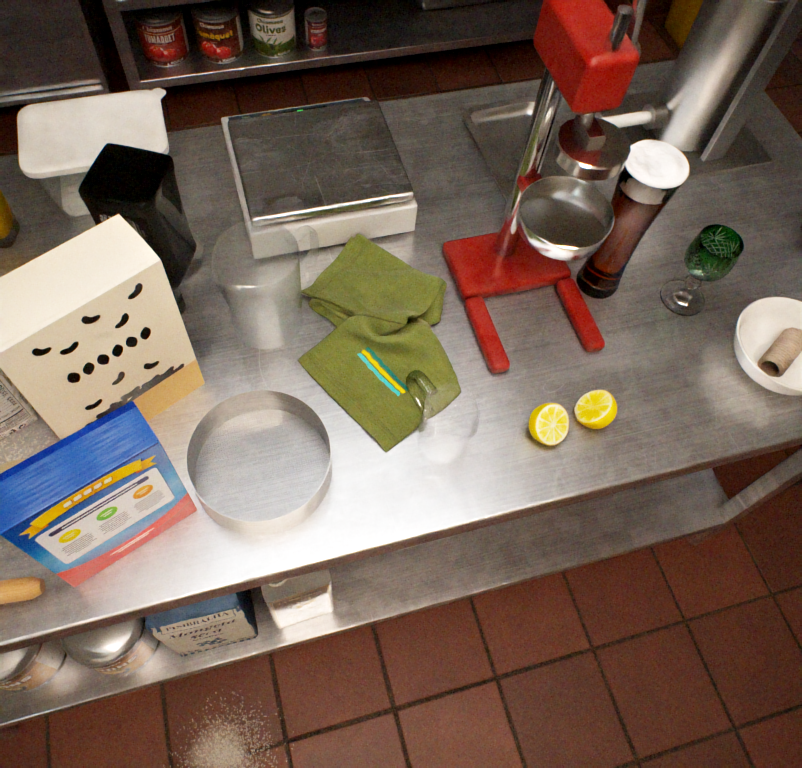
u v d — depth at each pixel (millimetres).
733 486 1937
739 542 1859
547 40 770
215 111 2542
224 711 1595
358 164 1081
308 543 881
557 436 953
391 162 1087
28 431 933
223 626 1312
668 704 1654
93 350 773
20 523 663
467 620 1722
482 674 1664
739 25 1041
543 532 1633
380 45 2462
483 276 1071
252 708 1601
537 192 915
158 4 2105
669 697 1662
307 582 1297
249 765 1546
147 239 837
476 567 1585
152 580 848
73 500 691
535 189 907
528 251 1100
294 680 1634
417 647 1685
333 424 963
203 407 964
